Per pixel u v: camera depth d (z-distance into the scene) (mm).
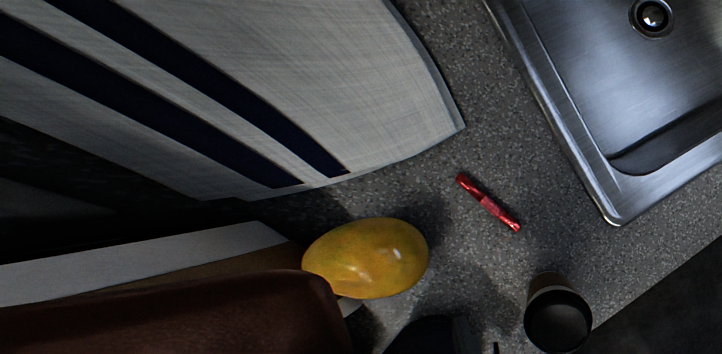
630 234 419
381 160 264
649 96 571
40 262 197
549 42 474
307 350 81
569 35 486
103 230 203
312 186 255
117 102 220
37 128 218
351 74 247
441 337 282
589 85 519
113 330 69
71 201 224
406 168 284
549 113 345
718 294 1649
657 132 587
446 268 318
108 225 204
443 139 289
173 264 210
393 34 253
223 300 75
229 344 74
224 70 229
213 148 230
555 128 351
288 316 79
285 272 82
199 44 226
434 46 278
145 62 222
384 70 254
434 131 280
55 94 217
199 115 228
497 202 337
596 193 386
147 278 207
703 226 467
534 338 277
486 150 322
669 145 486
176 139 226
